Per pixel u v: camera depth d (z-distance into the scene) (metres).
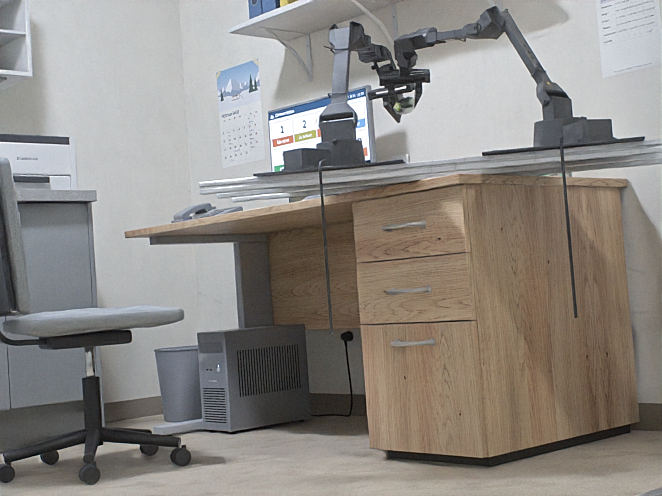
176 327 4.785
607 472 2.551
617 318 3.133
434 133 3.793
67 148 4.027
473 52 3.655
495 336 2.768
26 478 3.115
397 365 2.913
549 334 2.916
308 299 4.057
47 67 4.485
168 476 2.964
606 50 3.265
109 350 4.555
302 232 4.078
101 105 4.638
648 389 3.176
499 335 2.779
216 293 4.770
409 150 3.884
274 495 2.563
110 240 4.606
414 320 2.864
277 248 4.190
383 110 3.979
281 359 3.967
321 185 2.624
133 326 3.094
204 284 4.837
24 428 3.799
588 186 3.098
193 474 2.968
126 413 4.574
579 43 3.338
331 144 2.817
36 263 3.816
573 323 2.992
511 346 2.806
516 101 3.523
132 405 4.597
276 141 4.137
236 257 4.155
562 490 2.374
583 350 3.011
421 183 2.811
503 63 3.561
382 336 2.954
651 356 3.167
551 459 2.791
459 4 3.699
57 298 3.857
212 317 4.795
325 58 4.213
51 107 4.480
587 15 3.315
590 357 3.029
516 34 2.843
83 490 2.833
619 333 3.133
